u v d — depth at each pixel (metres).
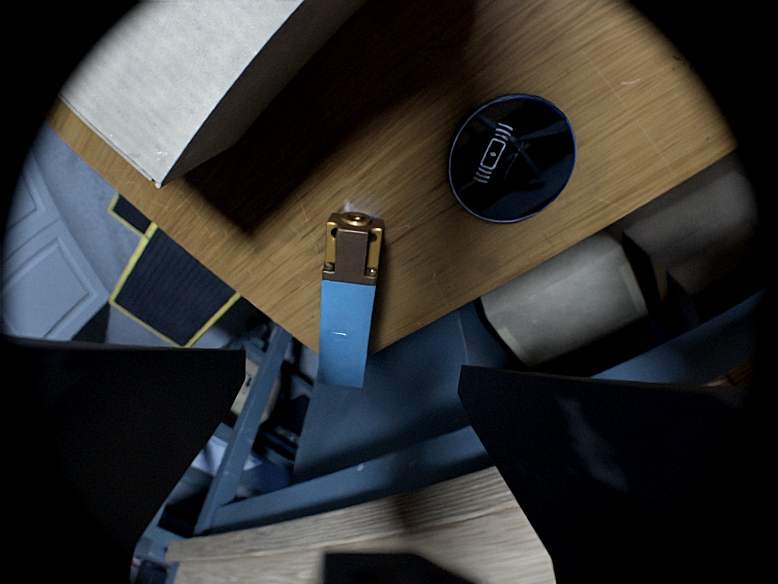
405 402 0.738
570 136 0.235
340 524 0.376
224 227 0.301
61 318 1.087
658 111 0.223
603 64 0.209
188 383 0.070
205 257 0.322
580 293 0.769
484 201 0.270
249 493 1.267
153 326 0.743
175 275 0.650
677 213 0.787
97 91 0.136
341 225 0.212
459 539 0.286
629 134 0.236
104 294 1.288
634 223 0.860
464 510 0.298
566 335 0.851
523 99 0.222
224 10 0.119
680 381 0.279
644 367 0.311
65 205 1.074
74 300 1.144
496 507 0.282
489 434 0.088
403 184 0.271
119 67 0.130
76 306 1.156
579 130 0.238
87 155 0.260
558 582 0.058
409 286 0.333
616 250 0.696
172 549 0.563
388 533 0.331
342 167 0.265
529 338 0.862
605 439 0.054
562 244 0.297
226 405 0.089
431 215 0.287
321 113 0.241
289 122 0.245
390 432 0.707
